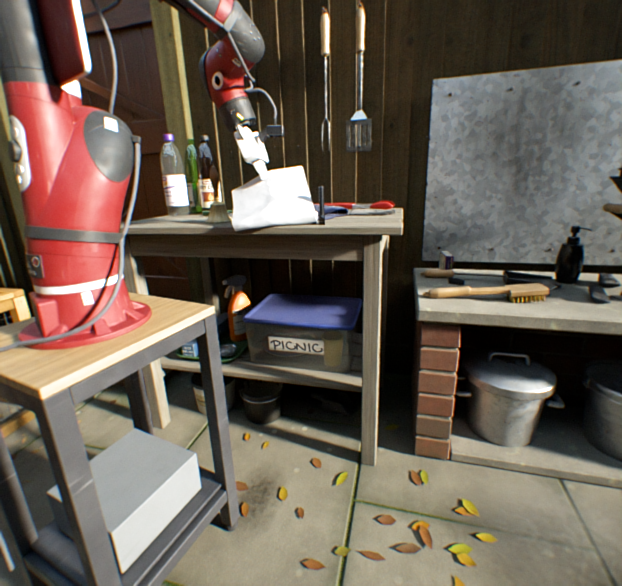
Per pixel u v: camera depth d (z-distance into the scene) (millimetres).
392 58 1188
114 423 1286
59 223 533
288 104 1321
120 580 577
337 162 1336
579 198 1138
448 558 790
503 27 1080
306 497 955
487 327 1236
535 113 1103
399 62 1183
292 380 1093
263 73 1312
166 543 694
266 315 1169
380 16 1156
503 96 1112
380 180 1305
